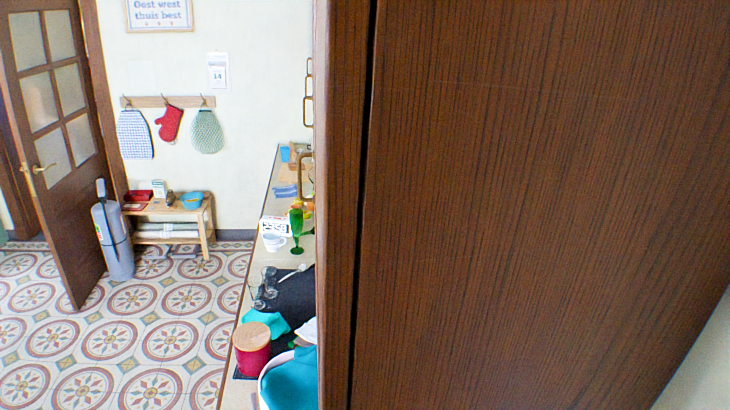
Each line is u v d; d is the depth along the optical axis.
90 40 2.527
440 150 0.193
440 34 0.167
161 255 3.066
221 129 2.907
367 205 0.203
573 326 0.268
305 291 1.452
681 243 0.245
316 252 0.651
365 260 0.219
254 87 2.848
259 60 2.765
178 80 2.756
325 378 0.264
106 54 2.601
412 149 0.191
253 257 1.640
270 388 0.881
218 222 3.329
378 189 0.199
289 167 2.504
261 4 2.594
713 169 0.220
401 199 0.203
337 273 0.223
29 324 2.289
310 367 0.967
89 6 2.426
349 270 0.223
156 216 3.233
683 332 0.296
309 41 2.746
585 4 0.167
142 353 2.202
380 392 0.275
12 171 2.924
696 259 0.256
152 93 2.773
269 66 2.792
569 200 0.216
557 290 0.249
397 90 0.177
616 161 0.208
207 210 3.181
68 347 2.170
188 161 3.048
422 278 0.230
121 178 3.021
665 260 0.251
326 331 0.244
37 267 2.832
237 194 3.229
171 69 2.714
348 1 0.159
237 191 3.216
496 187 0.207
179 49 2.659
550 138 0.197
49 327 2.292
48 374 1.972
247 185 3.202
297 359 0.974
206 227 3.338
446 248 0.222
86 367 2.059
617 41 0.176
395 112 0.181
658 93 0.192
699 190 0.226
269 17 2.640
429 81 0.176
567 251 0.234
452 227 0.215
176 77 2.745
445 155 0.194
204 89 2.810
